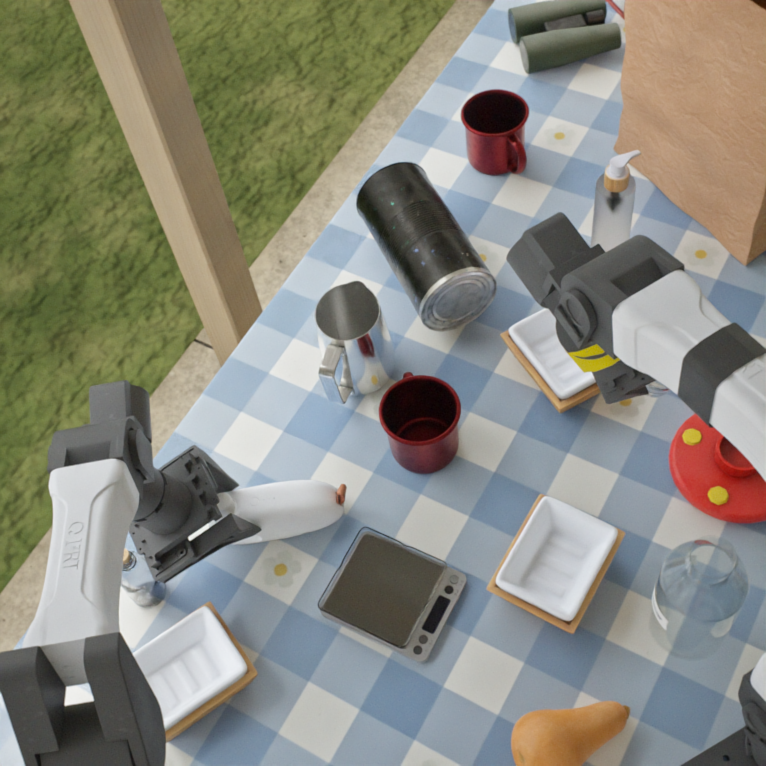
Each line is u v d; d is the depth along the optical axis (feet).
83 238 8.289
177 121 5.329
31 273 8.150
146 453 3.082
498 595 3.477
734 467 3.601
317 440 4.022
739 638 3.425
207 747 3.431
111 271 8.063
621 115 4.466
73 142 8.917
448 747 3.343
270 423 4.089
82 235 8.308
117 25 4.710
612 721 3.227
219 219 6.008
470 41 5.167
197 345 7.452
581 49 4.882
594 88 4.888
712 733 3.273
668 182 4.415
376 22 9.309
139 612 3.719
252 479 3.962
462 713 3.397
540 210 4.520
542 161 4.675
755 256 4.233
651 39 3.940
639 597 3.539
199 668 3.505
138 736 2.464
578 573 3.530
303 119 8.593
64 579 2.604
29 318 7.902
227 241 6.171
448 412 3.904
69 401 7.438
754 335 4.052
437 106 4.943
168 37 5.024
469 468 3.881
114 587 2.705
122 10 4.678
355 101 8.637
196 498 3.465
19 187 8.694
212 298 6.433
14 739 3.518
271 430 4.071
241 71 9.161
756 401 2.221
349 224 4.603
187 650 3.543
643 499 3.733
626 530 3.676
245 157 8.571
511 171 4.601
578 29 4.888
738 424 2.278
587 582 3.418
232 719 3.472
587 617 3.523
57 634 2.484
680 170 4.277
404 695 3.451
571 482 3.802
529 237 2.816
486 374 4.097
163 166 5.484
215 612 3.558
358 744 3.381
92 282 8.025
